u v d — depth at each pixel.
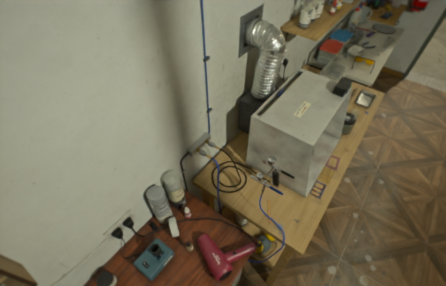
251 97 1.206
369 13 2.553
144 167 0.881
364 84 1.807
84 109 0.588
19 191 0.552
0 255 0.575
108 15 0.532
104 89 0.607
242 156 1.306
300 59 1.793
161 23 0.654
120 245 0.988
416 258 1.760
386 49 2.075
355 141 1.392
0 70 0.427
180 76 0.813
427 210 2.003
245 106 1.198
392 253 1.779
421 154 2.383
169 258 0.940
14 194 0.546
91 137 0.641
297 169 1.062
